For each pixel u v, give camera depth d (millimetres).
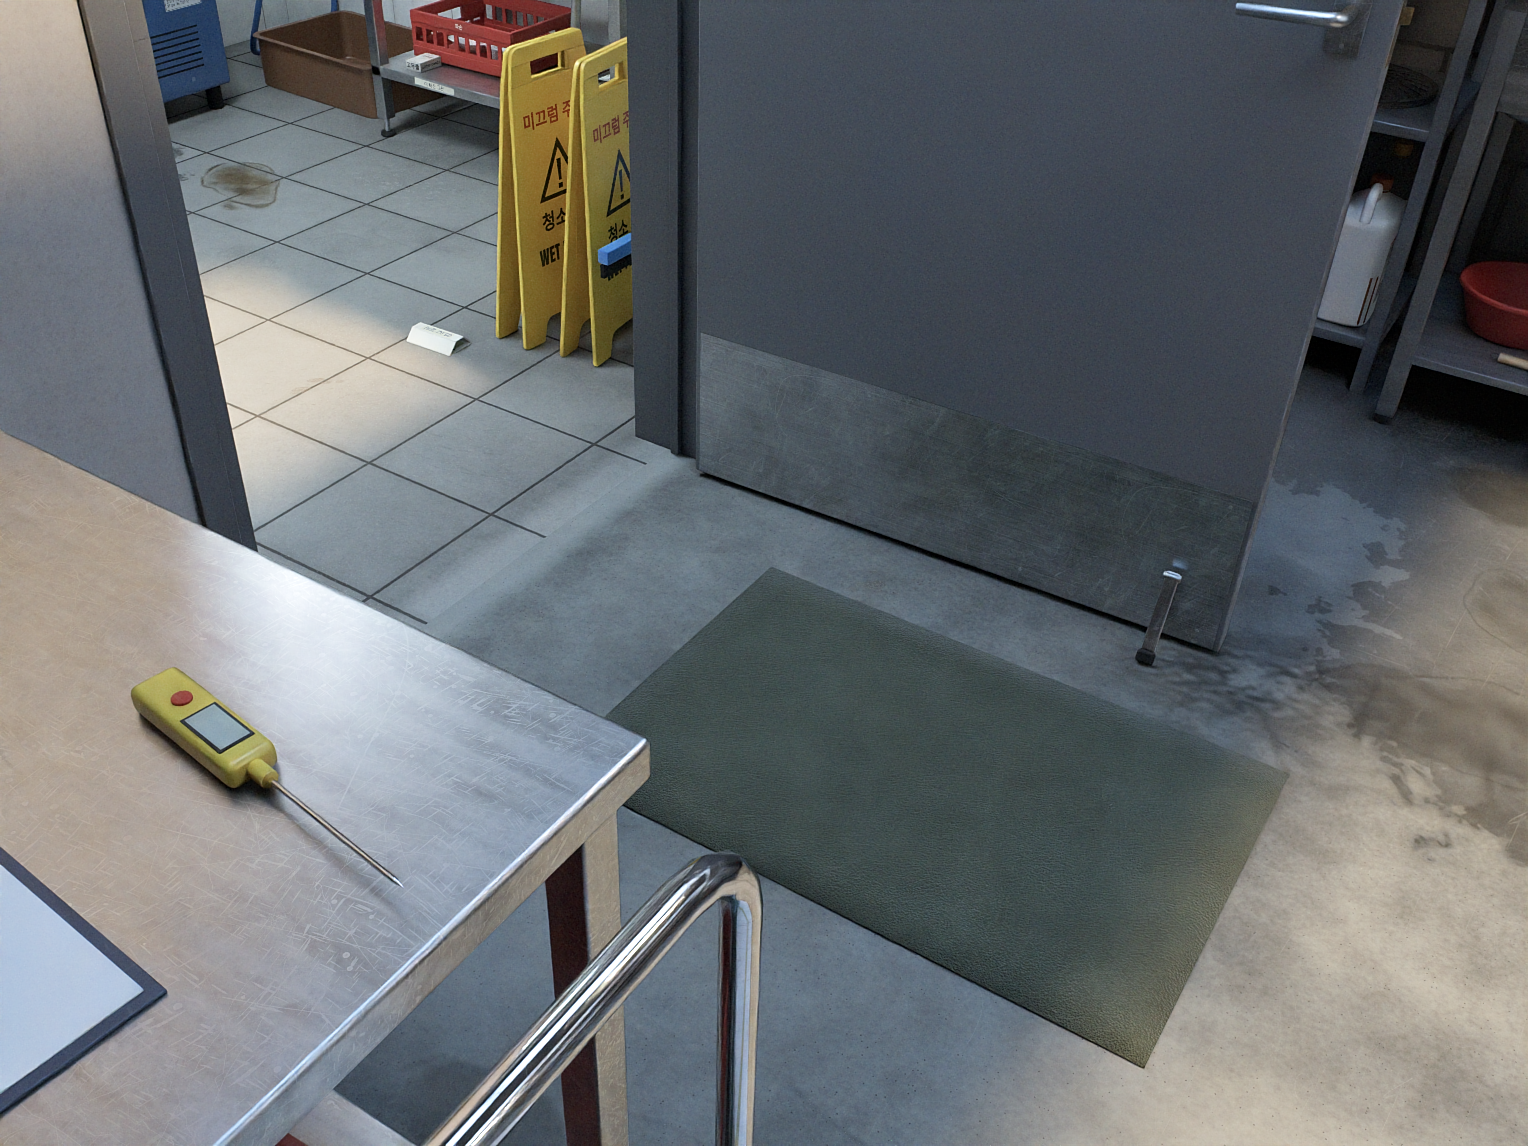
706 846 1974
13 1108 683
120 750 879
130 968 746
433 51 4017
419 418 2869
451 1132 635
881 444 2474
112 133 1476
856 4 2099
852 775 2094
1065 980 1813
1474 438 2955
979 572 2517
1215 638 2329
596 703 2207
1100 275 2117
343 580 2433
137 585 1011
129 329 1584
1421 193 2829
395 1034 1720
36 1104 685
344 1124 1401
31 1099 687
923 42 2076
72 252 1493
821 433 2529
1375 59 1789
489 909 805
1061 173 2069
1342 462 2859
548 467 2741
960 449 2396
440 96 4393
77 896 787
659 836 1991
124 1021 722
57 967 744
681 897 748
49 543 1047
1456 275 3214
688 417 2739
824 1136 1632
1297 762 2156
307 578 1024
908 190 2207
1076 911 1903
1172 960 1844
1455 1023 1787
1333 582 2530
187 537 1059
